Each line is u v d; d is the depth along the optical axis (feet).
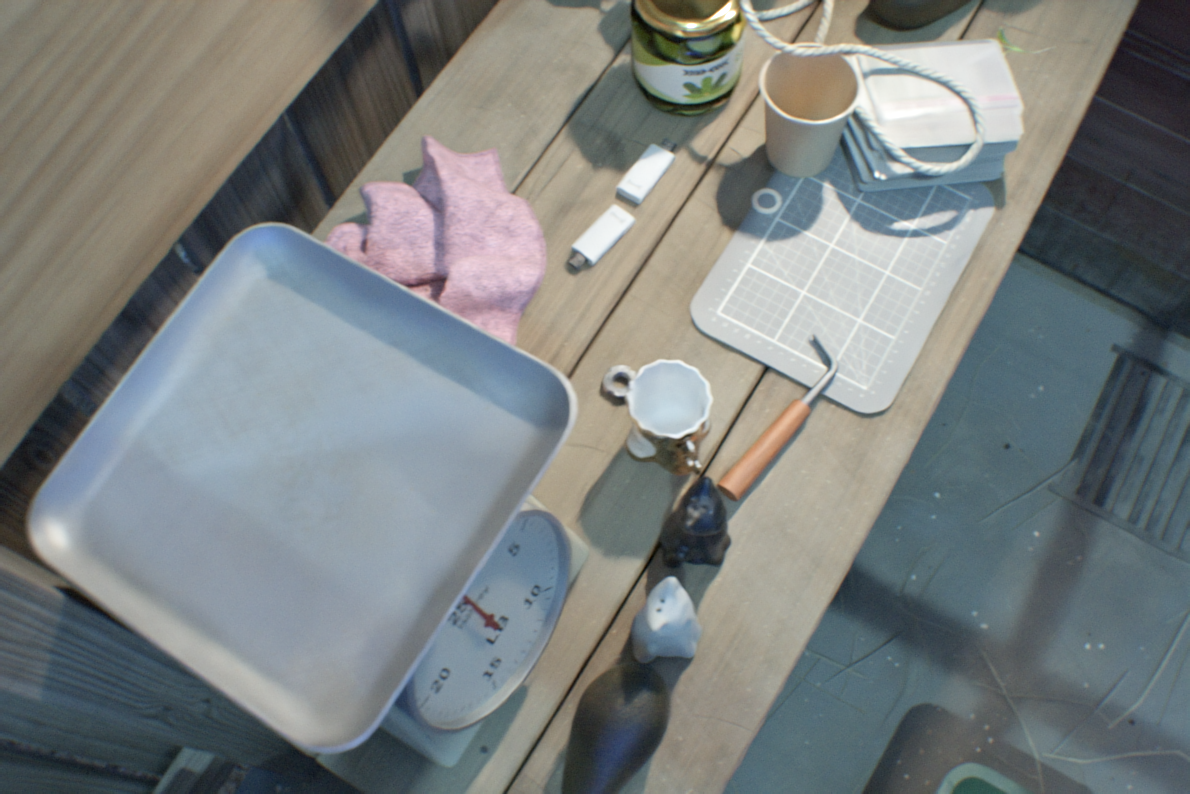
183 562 2.087
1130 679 5.467
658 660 2.750
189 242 3.195
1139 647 5.523
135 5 2.193
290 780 5.530
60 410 3.030
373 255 3.083
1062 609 5.624
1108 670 5.492
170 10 2.287
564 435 2.072
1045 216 5.890
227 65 2.537
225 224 3.305
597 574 2.838
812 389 2.943
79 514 2.129
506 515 2.040
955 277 3.073
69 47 2.095
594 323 3.095
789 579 2.806
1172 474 5.835
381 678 1.981
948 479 5.918
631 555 2.851
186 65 2.416
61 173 2.242
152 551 2.098
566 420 2.094
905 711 5.489
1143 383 6.051
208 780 4.581
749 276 3.108
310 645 2.016
